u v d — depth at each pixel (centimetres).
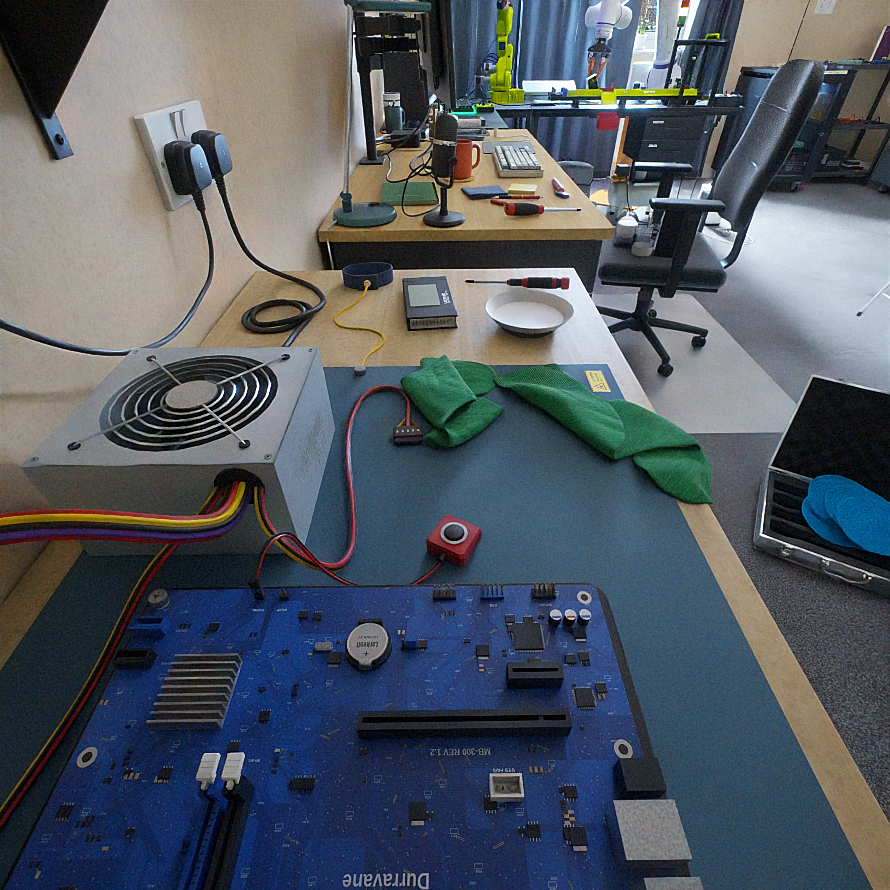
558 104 299.6
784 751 24.6
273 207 84.9
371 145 167.6
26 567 34.0
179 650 24.2
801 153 408.7
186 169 50.8
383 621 25.3
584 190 328.0
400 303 66.1
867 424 137.8
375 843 18.4
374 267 72.7
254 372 38.0
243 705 22.2
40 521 22.3
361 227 114.6
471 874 17.7
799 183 421.1
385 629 24.6
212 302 61.9
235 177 69.3
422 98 239.1
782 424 176.9
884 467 138.0
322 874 17.7
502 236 114.1
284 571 33.1
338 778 20.0
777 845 21.8
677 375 202.4
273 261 84.5
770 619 30.4
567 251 117.0
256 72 77.7
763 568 129.7
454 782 19.9
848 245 322.2
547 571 32.9
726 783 23.6
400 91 237.7
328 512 37.1
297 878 17.6
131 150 46.0
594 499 38.0
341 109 144.4
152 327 49.0
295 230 97.5
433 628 25.0
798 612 119.9
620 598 31.3
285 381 35.4
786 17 395.9
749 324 236.9
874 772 94.0
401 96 238.6
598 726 21.4
